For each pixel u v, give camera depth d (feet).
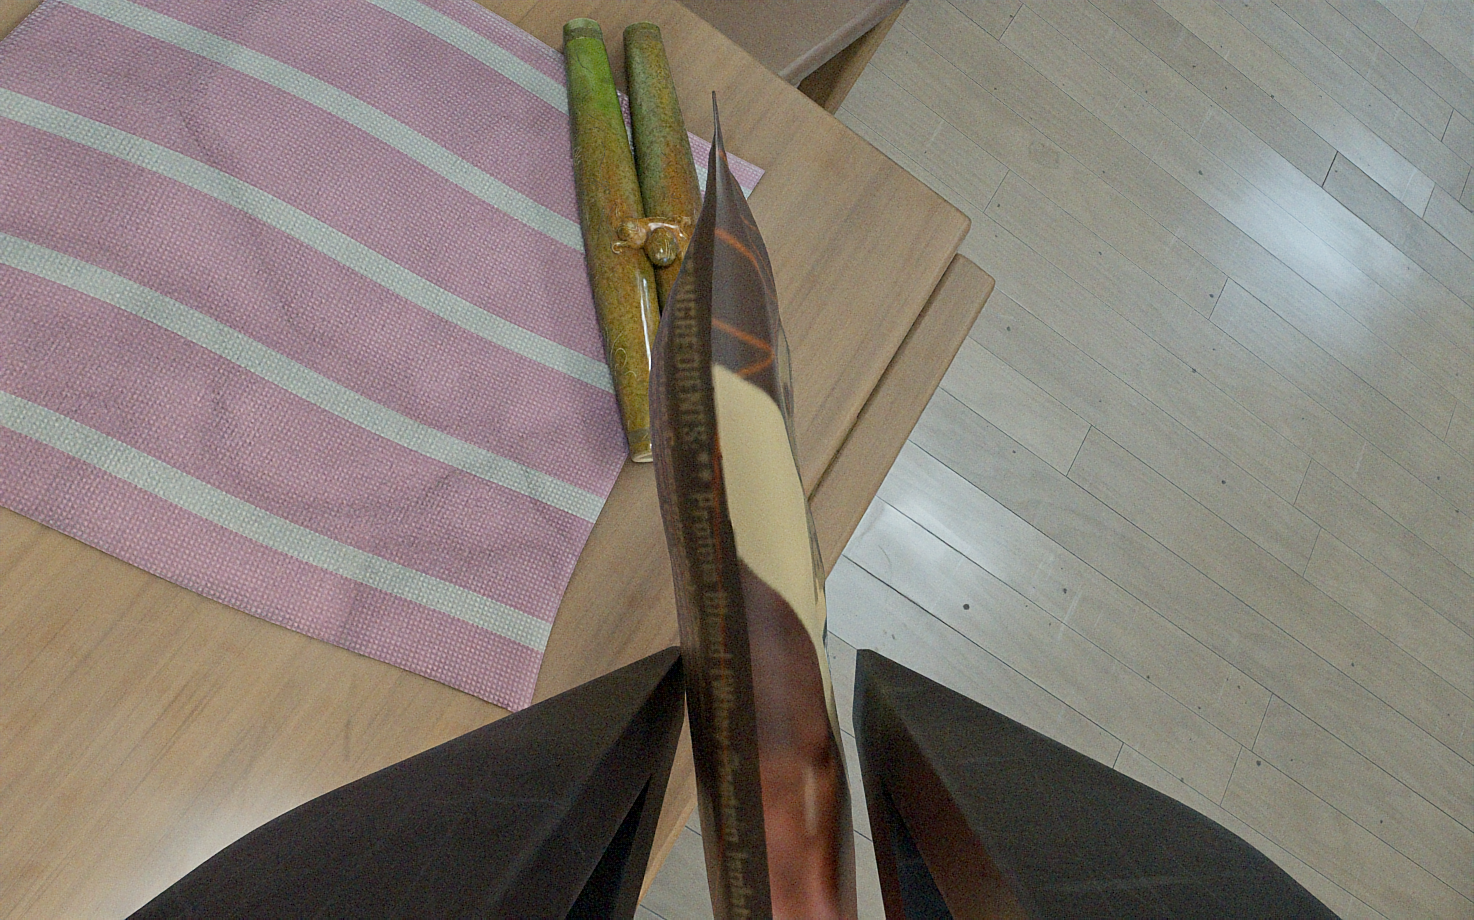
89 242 1.188
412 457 1.251
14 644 1.077
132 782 1.083
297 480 1.202
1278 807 4.385
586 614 1.279
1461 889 4.602
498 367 1.312
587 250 1.345
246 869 0.246
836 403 1.462
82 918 1.043
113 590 1.118
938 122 4.647
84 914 1.044
